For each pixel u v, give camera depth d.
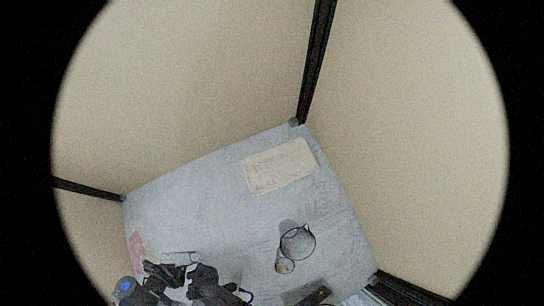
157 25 0.111
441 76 0.088
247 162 0.576
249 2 0.159
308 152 0.585
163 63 0.187
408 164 0.214
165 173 0.544
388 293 0.434
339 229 0.474
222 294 0.183
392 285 0.236
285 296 0.341
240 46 0.254
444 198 0.127
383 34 0.141
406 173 0.224
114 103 0.161
